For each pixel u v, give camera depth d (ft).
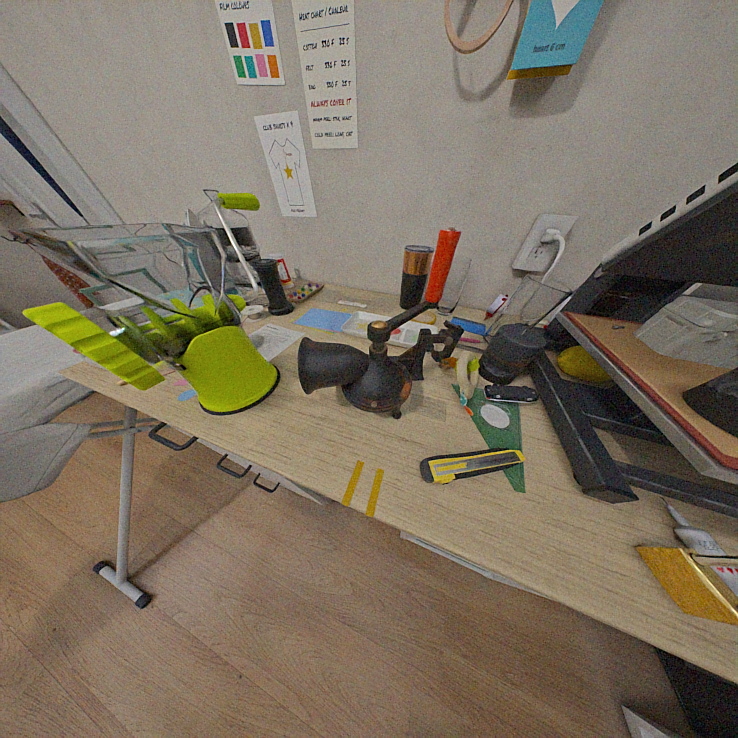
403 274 1.689
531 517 0.648
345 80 1.265
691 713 1.750
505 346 0.979
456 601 2.246
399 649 1.986
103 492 2.899
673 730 1.732
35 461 1.172
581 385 1.002
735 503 0.616
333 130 1.447
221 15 1.251
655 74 0.939
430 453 0.801
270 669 1.871
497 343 1.023
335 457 0.772
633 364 0.717
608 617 0.494
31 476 1.175
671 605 0.514
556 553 0.582
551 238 1.298
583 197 1.274
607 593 0.525
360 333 1.410
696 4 0.817
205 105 1.601
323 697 1.777
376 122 1.350
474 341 1.456
